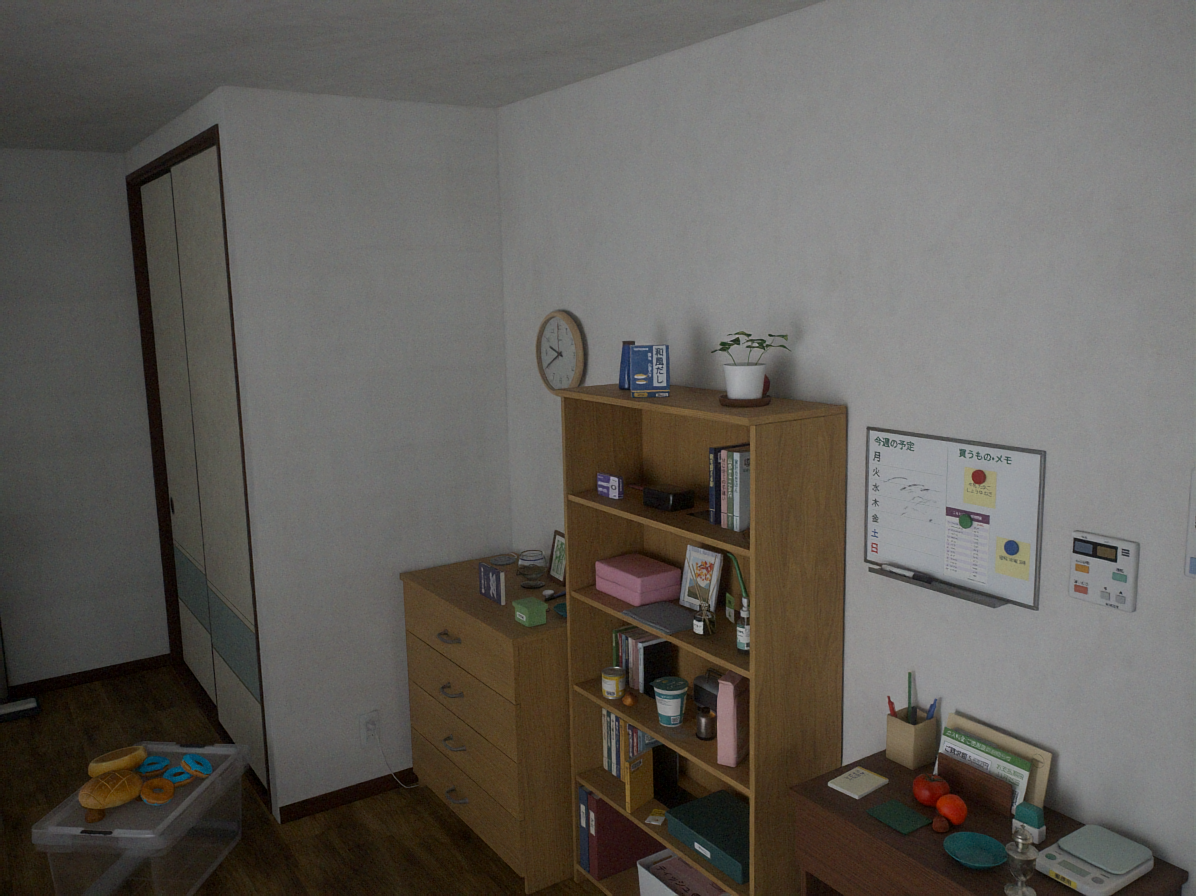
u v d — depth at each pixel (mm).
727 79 2540
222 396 3542
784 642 2290
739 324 2599
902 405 2187
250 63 2749
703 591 2685
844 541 2372
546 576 3441
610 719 2966
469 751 3190
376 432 3439
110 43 2495
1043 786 1950
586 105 3074
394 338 3434
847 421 2325
